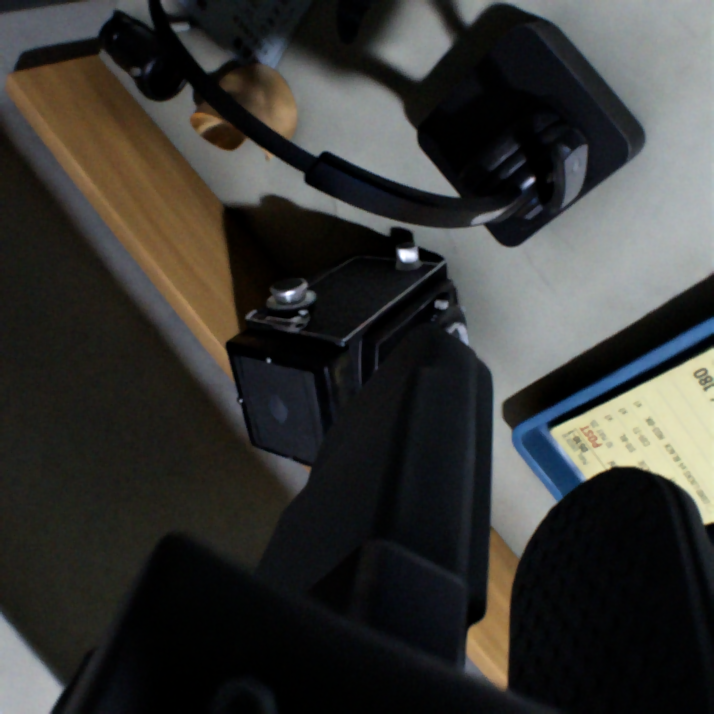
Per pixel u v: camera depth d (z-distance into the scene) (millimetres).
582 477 401
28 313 385
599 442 372
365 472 66
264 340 325
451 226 231
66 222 431
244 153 445
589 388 344
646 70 268
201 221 462
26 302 387
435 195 215
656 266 312
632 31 263
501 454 439
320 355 302
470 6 302
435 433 66
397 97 354
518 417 414
